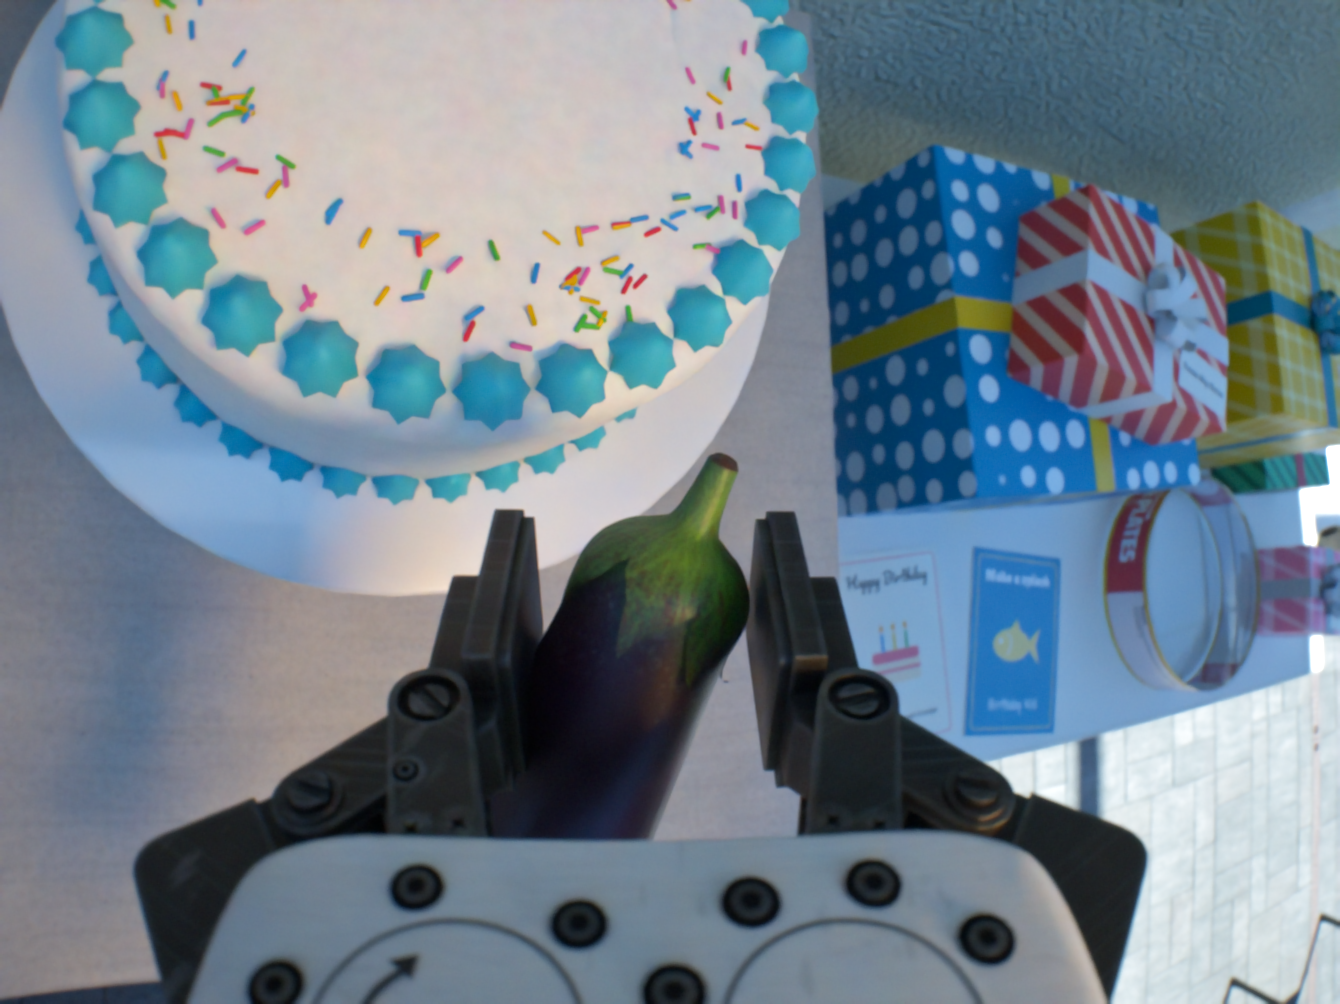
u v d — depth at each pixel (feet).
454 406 0.692
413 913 0.275
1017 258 2.070
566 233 0.758
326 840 0.304
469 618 0.435
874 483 2.186
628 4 0.832
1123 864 0.363
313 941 0.259
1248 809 6.898
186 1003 0.271
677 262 0.809
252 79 0.641
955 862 0.315
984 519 2.583
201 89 0.621
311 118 0.662
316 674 1.165
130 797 1.001
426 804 0.345
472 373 0.680
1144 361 1.895
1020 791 5.586
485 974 0.256
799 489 1.618
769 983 0.262
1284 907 7.043
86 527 1.039
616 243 0.782
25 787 0.934
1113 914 0.340
